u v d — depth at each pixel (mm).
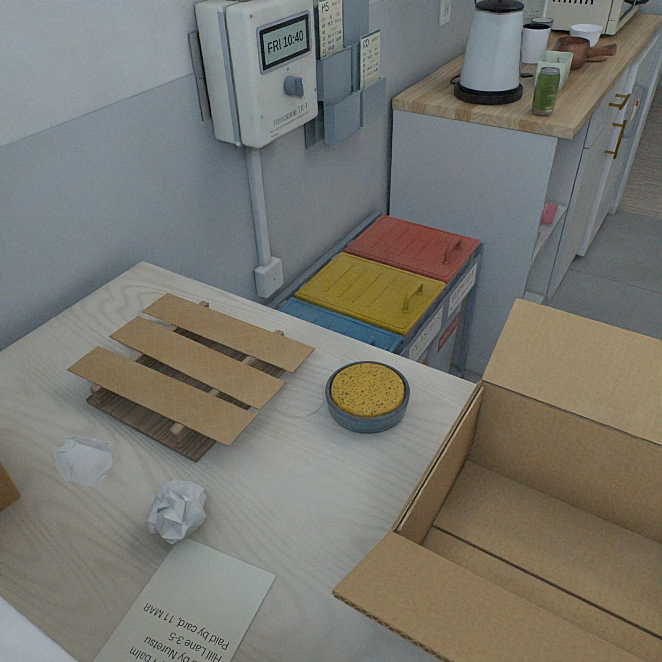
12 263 799
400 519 444
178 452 649
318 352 778
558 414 527
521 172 1505
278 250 1358
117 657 485
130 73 866
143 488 617
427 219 1738
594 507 567
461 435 530
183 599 521
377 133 1595
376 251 1546
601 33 1998
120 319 847
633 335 531
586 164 1825
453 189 1637
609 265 2456
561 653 347
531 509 579
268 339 740
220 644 490
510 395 545
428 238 1590
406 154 1655
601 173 2224
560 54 1641
